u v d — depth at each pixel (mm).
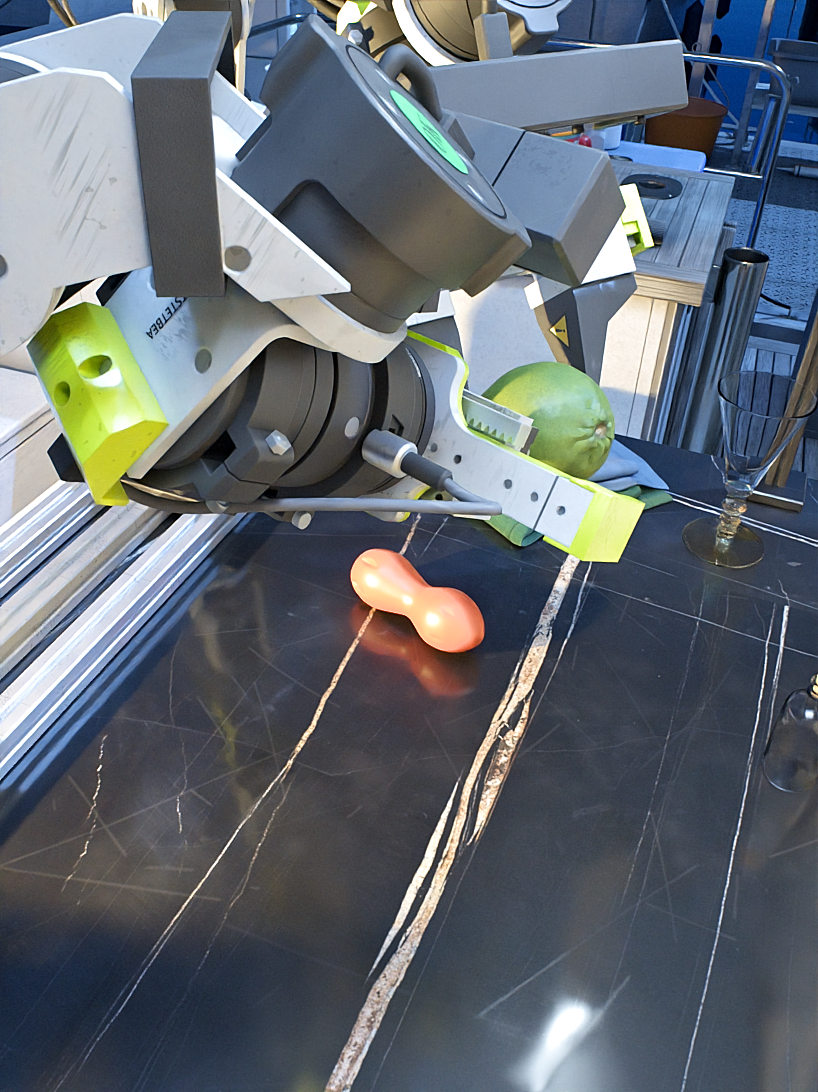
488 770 655
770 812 633
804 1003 528
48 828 606
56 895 568
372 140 195
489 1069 496
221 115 244
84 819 612
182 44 200
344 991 528
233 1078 488
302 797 633
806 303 3166
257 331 219
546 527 288
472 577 820
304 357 241
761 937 560
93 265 201
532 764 661
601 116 358
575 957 548
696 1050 506
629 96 362
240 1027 510
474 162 266
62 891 571
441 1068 496
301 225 208
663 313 1201
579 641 761
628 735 684
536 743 676
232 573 815
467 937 556
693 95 4679
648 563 843
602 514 279
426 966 541
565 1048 506
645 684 725
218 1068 492
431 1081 491
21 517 818
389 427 282
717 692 720
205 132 184
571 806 633
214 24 219
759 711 706
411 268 212
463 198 202
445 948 550
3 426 1476
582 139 2299
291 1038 506
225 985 528
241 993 525
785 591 818
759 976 541
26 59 231
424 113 238
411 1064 497
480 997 528
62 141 185
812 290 3259
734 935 561
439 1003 524
